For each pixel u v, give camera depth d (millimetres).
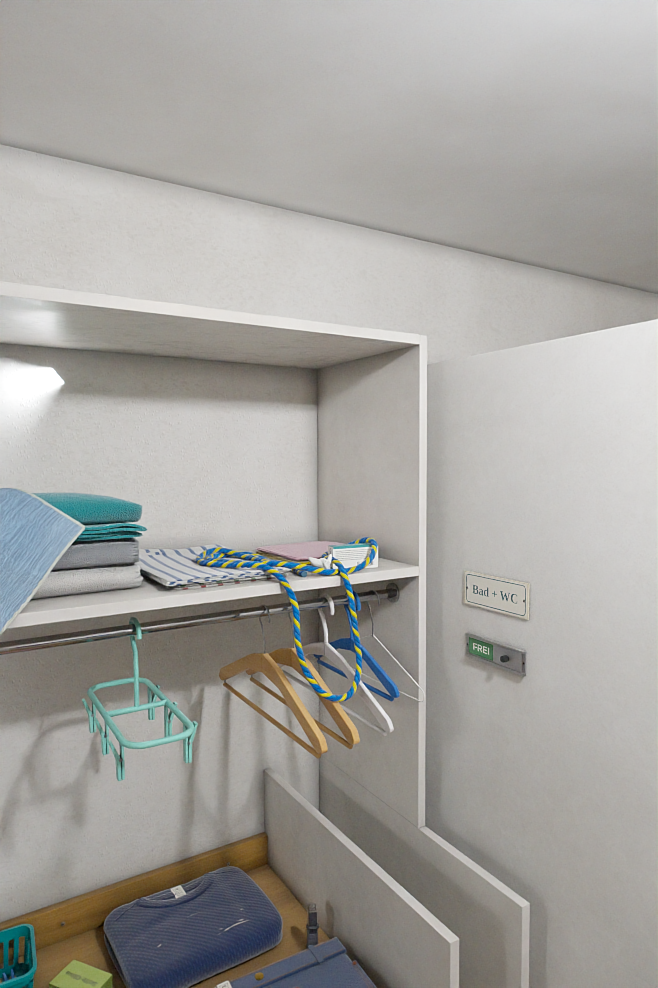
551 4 805
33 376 1199
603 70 943
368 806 1397
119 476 1291
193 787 1405
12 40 869
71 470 1242
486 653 1181
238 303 1409
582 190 1364
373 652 1361
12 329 1045
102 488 1274
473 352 1786
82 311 921
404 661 1271
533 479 1078
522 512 1101
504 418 1128
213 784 1430
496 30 853
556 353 1030
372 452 1339
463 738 1245
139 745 890
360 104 1030
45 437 1215
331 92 996
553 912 1073
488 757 1189
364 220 1529
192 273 1351
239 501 1432
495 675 1167
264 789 1494
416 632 1236
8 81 962
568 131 1118
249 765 1475
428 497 1309
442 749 1298
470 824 1236
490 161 1229
